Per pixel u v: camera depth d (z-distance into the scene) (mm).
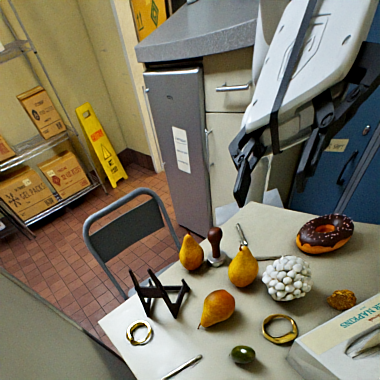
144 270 1849
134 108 2528
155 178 2788
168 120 1379
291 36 259
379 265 425
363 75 239
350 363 274
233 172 1239
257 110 272
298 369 347
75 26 2477
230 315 418
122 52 2254
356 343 290
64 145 2766
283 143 291
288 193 1277
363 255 446
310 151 241
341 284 423
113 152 2834
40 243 2603
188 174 1495
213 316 408
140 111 2453
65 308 1831
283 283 410
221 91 1031
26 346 244
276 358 375
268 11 334
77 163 2600
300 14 257
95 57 2621
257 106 273
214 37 966
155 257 1911
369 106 902
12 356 211
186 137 1331
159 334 475
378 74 228
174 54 1139
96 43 2502
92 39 2523
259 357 384
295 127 270
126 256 2040
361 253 450
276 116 259
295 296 383
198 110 1174
